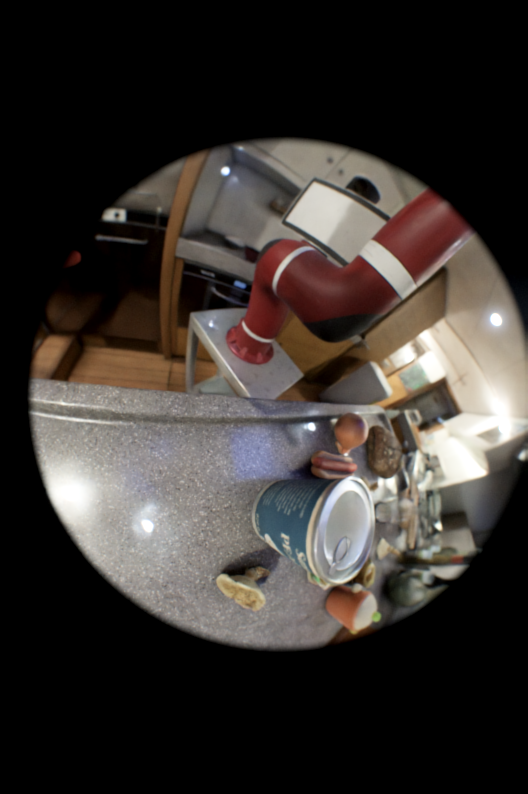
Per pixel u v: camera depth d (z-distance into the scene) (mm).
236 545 116
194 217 353
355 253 198
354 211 143
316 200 159
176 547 82
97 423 87
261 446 205
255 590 65
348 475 235
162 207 196
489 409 738
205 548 97
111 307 439
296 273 196
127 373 737
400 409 5128
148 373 849
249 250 559
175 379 974
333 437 309
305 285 201
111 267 279
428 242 65
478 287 311
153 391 125
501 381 437
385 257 110
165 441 133
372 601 70
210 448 162
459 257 306
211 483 142
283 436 235
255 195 461
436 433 2182
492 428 522
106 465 79
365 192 105
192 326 461
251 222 643
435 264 81
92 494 55
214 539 108
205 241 506
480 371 749
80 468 56
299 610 82
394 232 83
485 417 806
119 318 523
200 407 152
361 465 326
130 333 649
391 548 194
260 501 149
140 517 78
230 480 157
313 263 183
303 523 84
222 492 144
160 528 84
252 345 457
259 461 191
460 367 1243
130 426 113
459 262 335
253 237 756
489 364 553
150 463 112
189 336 512
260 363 502
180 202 208
